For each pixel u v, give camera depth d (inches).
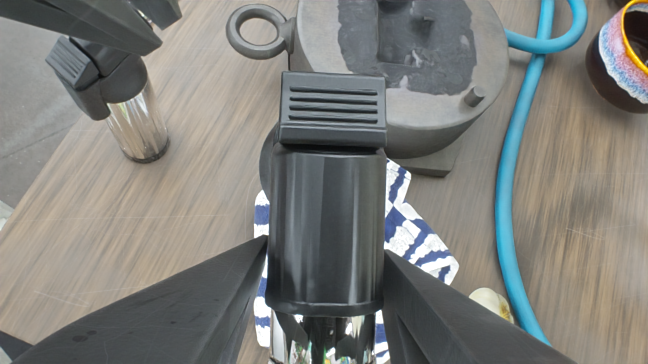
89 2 3.69
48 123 49.86
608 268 15.74
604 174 17.10
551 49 17.47
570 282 15.29
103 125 14.27
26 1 3.81
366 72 13.37
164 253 13.27
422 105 13.35
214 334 2.59
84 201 13.37
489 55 14.48
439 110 13.39
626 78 16.15
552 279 15.20
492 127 16.90
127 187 13.74
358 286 3.74
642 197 17.06
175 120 14.76
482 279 14.76
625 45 15.74
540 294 14.94
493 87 14.06
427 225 13.77
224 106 15.24
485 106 13.75
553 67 18.50
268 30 16.61
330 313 3.67
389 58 14.33
